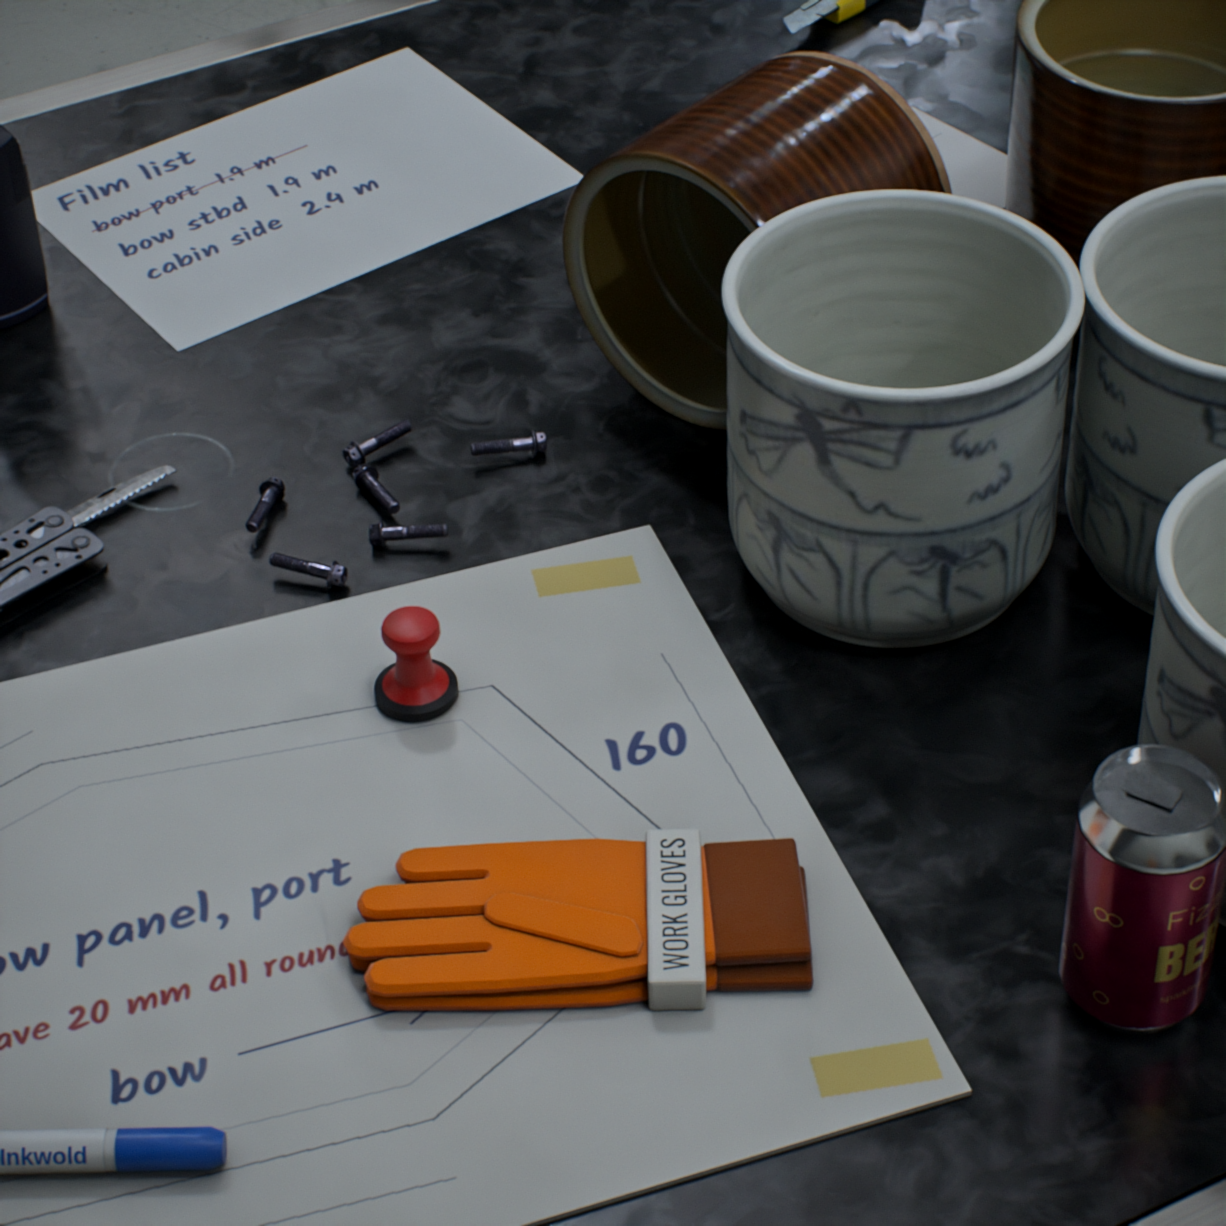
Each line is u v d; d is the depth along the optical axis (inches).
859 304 60.56
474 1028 51.36
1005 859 54.32
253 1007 51.86
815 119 62.15
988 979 52.09
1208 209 59.26
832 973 52.13
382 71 76.49
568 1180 48.78
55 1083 50.65
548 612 59.78
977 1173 48.83
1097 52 68.56
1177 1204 48.25
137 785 56.22
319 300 68.65
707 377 65.58
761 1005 51.60
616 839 54.80
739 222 68.01
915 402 53.89
